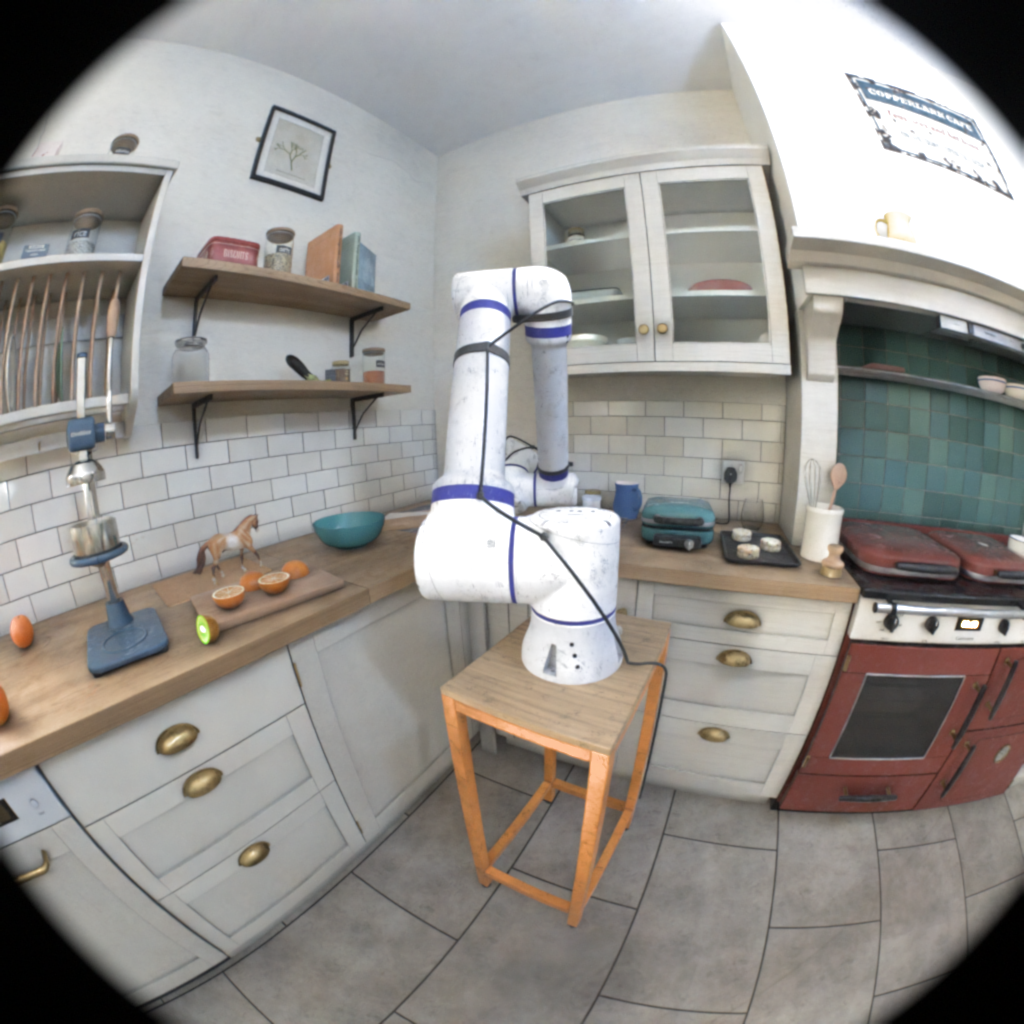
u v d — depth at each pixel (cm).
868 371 91.4
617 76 95.2
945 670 57.9
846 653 75.9
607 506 162.0
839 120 49.0
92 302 51.2
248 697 59.8
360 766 86.9
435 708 116.4
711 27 52.0
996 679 47.3
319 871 68.2
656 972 49.3
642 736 91.1
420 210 159.3
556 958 58.1
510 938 65.0
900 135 38.3
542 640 67.9
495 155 146.1
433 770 114.7
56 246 32.0
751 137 90.0
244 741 57.7
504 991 47.8
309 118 89.3
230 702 56.1
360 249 121.7
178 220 66.2
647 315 108.8
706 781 101.8
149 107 31.6
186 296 77.8
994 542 65.8
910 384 93.6
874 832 68.4
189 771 45.6
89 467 39.4
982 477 81.8
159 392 78.4
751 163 77.9
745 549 94.6
